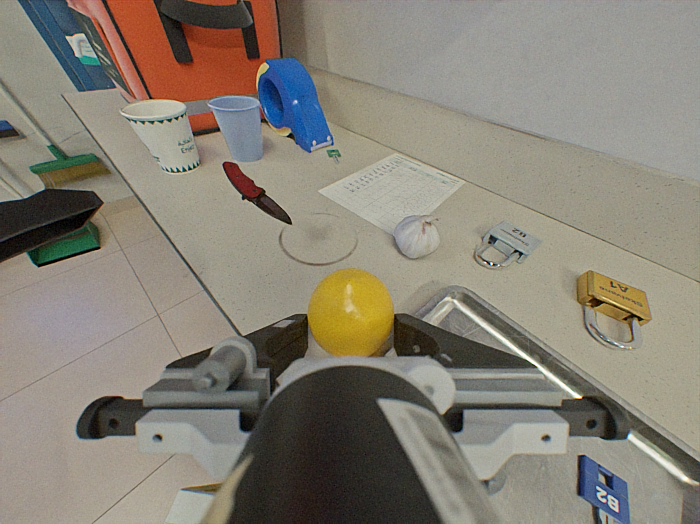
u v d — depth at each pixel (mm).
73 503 697
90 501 702
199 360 95
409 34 362
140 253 1354
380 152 455
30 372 916
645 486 144
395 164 422
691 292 262
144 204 301
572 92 277
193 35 363
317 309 144
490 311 206
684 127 237
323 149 446
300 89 399
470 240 296
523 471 145
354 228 296
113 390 895
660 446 153
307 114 414
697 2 203
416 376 66
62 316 1074
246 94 457
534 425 70
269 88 441
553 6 256
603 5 234
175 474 753
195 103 414
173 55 361
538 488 140
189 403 79
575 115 285
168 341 1032
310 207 319
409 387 57
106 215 1536
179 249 252
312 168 393
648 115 249
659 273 279
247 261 247
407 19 354
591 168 287
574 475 145
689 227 257
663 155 255
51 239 126
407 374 65
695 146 238
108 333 1037
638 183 267
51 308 1096
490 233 284
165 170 347
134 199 1594
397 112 422
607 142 278
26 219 104
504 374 86
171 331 1063
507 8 280
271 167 385
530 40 280
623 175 272
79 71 761
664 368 200
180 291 1205
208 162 382
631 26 230
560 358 180
